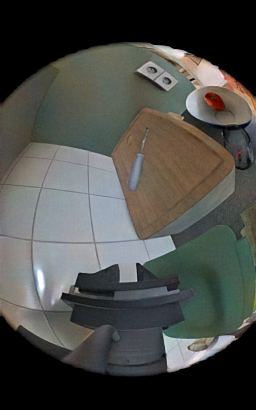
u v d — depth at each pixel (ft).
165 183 0.679
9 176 0.458
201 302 0.280
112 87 0.619
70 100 0.603
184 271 0.390
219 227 0.315
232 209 0.660
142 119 0.924
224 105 0.373
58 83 0.286
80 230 0.682
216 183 0.404
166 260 0.485
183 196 0.570
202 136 0.438
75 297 0.186
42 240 0.485
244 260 0.192
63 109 0.668
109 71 0.379
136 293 0.216
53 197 0.683
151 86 0.656
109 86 0.597
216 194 0.510
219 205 0.773
